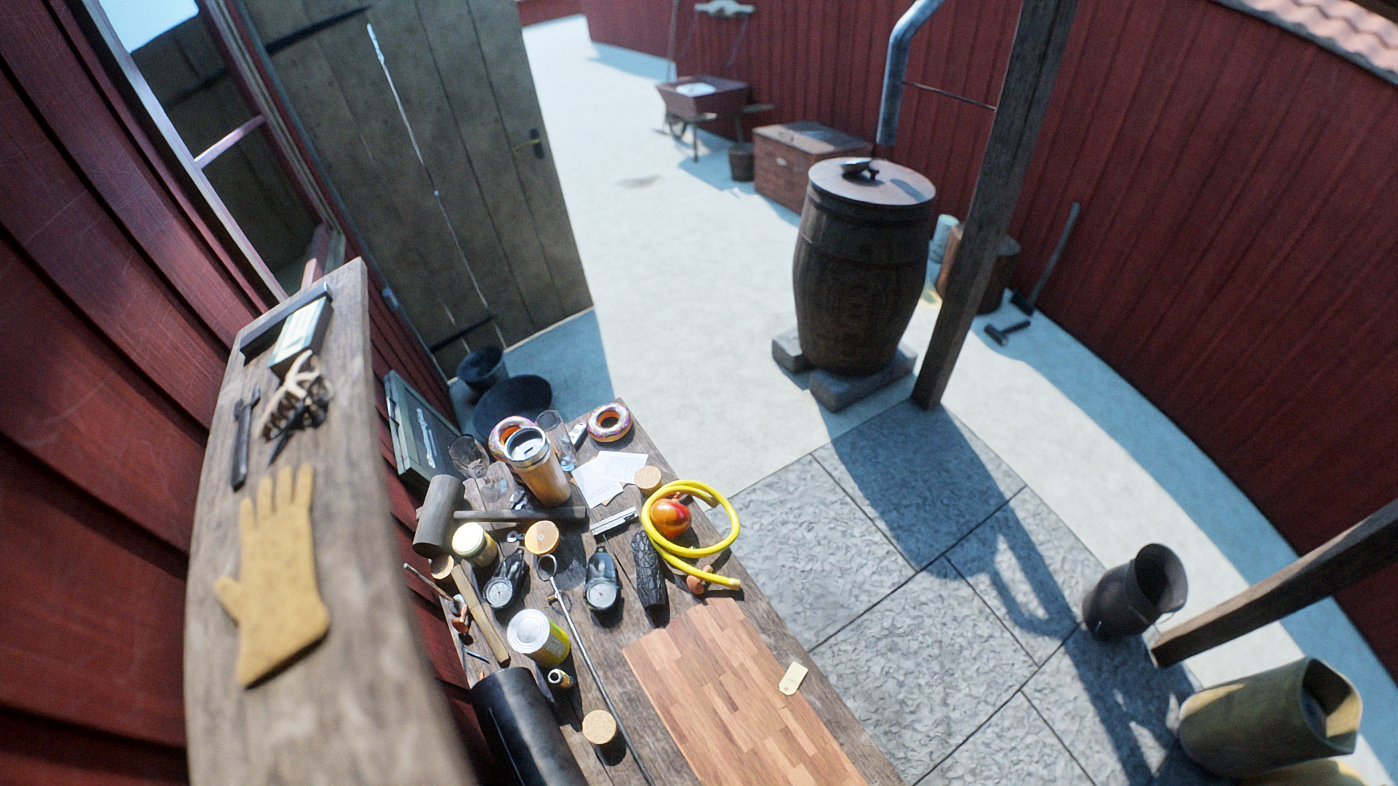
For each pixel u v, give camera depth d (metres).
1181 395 1.963
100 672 0.173
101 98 0.221
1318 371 1.254
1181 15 0.963
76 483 0.193
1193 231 1.496
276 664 0.247
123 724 0.172
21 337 0.152
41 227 0.166
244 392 0.416
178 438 0.338
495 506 0.983
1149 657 1.485
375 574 0.289
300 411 0.381
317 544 0.303
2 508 0.127
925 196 1.408
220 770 0.210
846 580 1.725
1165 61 1.143
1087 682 1.467
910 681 1.527
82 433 0.210
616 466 1.019
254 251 0.623
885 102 1.281
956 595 1.674
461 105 1.402
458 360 2.296
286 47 0.853
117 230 0.271
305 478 0.329
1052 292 2.385
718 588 0.876
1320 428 1.337
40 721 0.117
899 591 1.694
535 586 0.887
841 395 2.040
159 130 0.332
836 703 0.763
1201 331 1.706
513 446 0.858
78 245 0.214
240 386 0.424
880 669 1.555
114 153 0.258
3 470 0.132
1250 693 1.027
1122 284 1.971
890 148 2.729
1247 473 1.772
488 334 2.306
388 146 1.348
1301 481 1.501
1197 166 1.314
